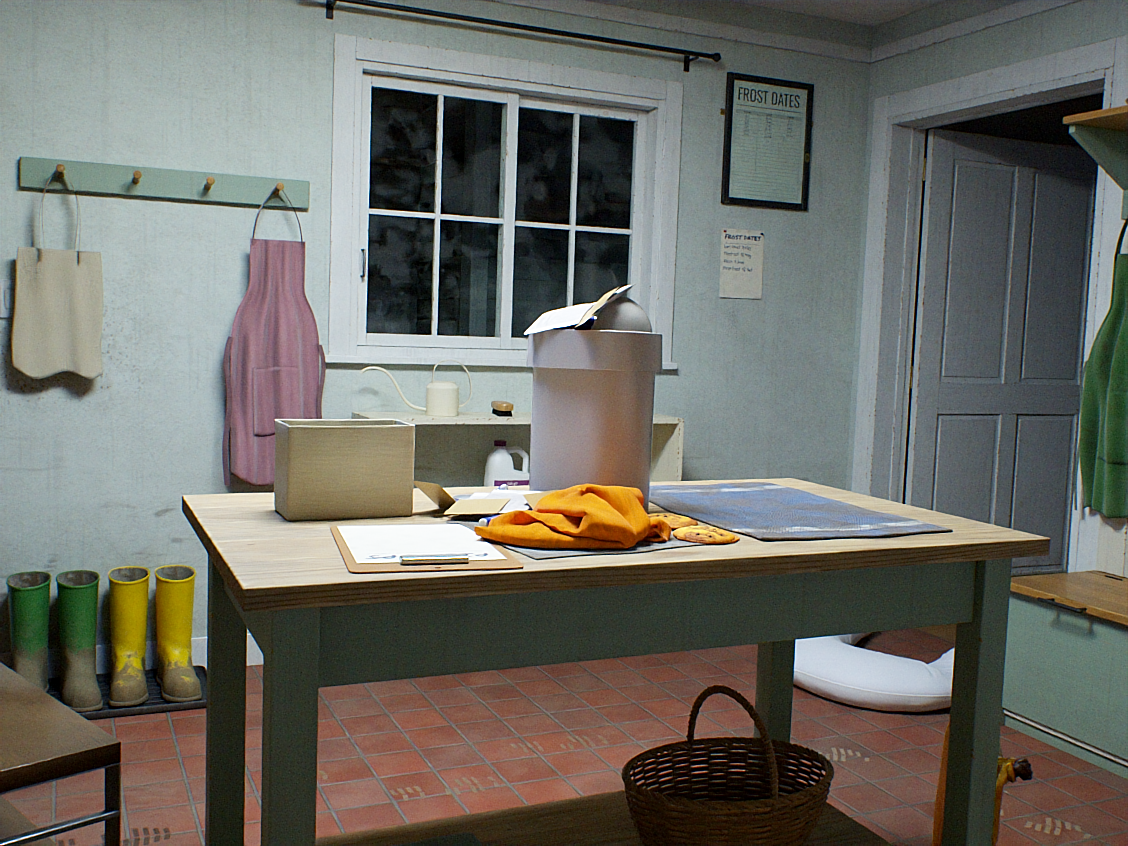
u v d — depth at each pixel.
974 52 4.080
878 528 1.856
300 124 3.682
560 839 2.098
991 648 1.872
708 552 1.625
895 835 2.663
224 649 1.921
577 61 4.066
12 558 3.445
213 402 3.649
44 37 3.351
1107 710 3.094
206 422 3.646
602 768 3.002
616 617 1.592
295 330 3.651
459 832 2.111
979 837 1.901
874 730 3.368
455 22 3.866
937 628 4.584
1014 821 2.765
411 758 3.022
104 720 3.218
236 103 3.594
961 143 4.561
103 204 3.460
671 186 4.259
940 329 4.607
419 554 1.517
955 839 1.914
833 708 3.553
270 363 3.661
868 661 3.597
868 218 4.596
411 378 3.918
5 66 3.316
